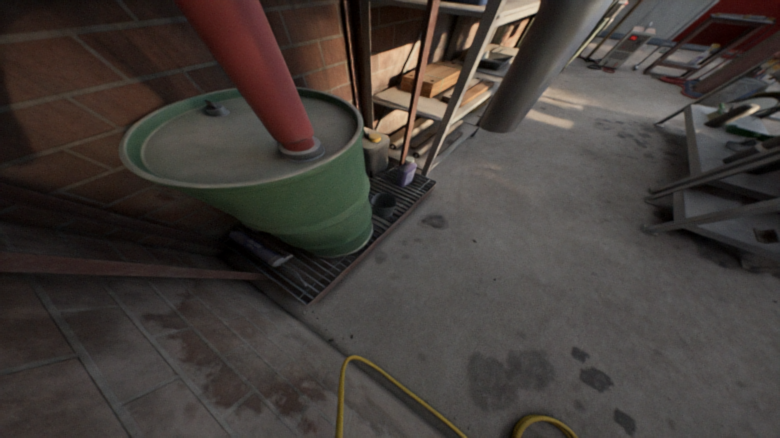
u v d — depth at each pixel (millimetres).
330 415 407
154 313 390
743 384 695
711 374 710
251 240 759
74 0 303
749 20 1966
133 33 360
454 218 1091
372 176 1034
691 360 733
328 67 690
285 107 194
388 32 779
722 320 819
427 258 943
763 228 926
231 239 811
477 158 1418
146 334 338
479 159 1411
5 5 271
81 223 482
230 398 318
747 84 1828
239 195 242
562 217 1119
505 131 99
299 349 573
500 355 724
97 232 518
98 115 392
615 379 693
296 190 263
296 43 566
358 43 677
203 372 333
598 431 615
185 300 482
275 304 778
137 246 587
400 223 1059
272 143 290
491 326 779
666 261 974
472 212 1120
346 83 795
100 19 328
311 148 263
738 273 948
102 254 464
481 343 744
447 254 959
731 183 1028
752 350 758
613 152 1515
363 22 649
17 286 290
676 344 762
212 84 490
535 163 1404
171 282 518
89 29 327
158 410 250
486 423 617
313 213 344
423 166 1177
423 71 638
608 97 2124
